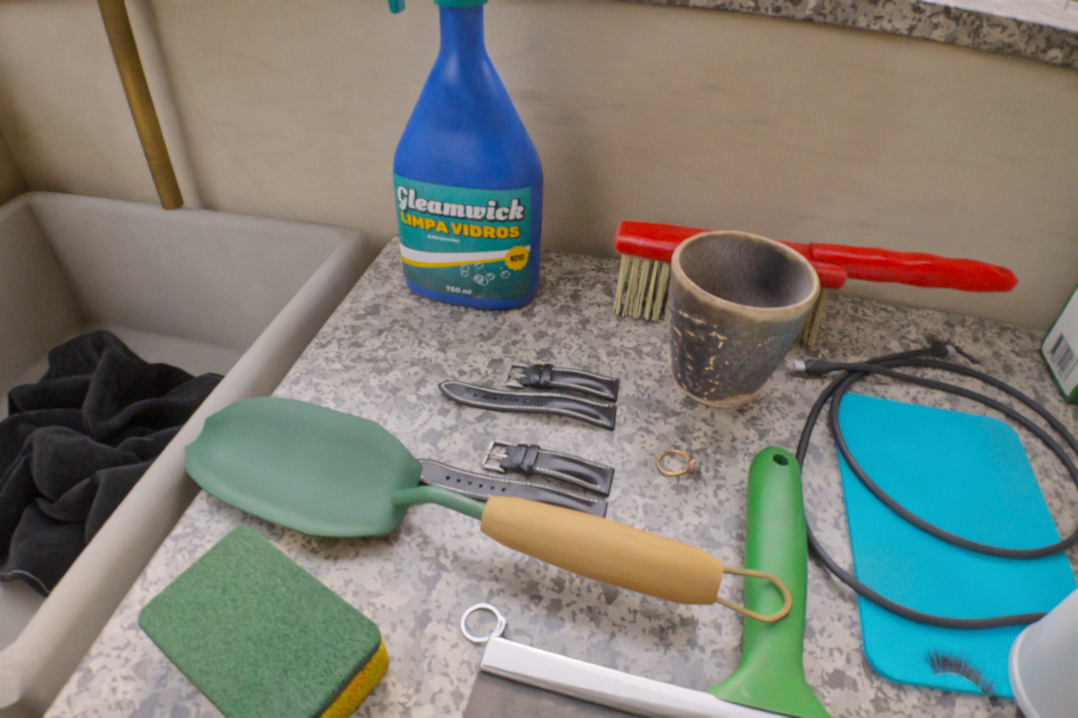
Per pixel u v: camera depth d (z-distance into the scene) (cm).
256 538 28.3
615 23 42.6
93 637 29.7
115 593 31.0
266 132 55.1
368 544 31.9
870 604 28.8
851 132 43.1
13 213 60.7
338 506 33.2
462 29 35.6
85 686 25.4
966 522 32.3
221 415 37.1
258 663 23.9
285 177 57.8
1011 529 31.8
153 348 69.1
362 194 57.0
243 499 32.6
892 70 39.7
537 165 41.1
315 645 24.6
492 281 44.9
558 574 30.8
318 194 58.1
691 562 27.0
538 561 31.3
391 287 49.2
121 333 71.1
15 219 61.0
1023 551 30.1
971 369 41.8
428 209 42.3
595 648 27.9
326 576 30.4
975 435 37.2
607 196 51.3
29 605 45.0
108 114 57.8
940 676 25.9
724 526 32.9
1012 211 43.1
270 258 58.7
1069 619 22.8
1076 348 39.4
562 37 44.1
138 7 49.8
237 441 36.5
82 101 57.5
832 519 33.1
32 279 64.5
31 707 26.0
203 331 68.2
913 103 40.6
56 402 57.0
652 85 44.7
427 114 39.0
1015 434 37.2
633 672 27.0
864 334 45.5
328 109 52.2
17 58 55.9
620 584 27.7
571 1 42.3
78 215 61.5
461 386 40.2
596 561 27.6
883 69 39.8
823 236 48.6
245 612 25.5
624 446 37.2
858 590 29.0
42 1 51.2
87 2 50.4
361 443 35.1
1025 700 24.2
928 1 35.4
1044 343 43.4
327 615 25.6
